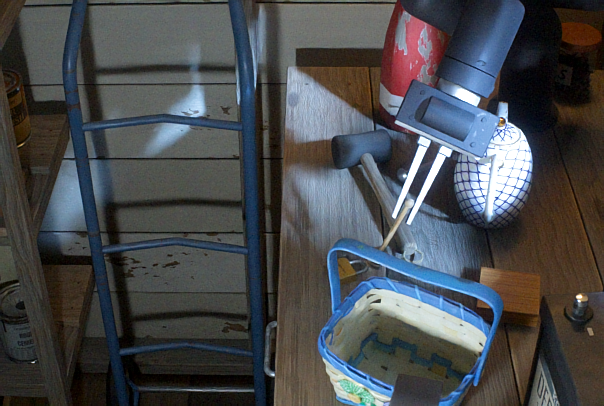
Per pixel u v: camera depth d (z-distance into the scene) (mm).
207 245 1928
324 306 1402
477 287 1090
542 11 1621
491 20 1267
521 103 1719
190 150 2175
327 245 1504
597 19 1969
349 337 1264
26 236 1737
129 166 2202
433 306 1247
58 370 1946
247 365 2449
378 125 1756
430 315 1257
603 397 1006
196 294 2432
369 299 1273
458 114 1283
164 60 2037
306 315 1388
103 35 2002
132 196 2252
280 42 2011
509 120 1749
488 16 1267
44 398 2399
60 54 2028
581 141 1718
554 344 1083
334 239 1515
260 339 2050
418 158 1323
